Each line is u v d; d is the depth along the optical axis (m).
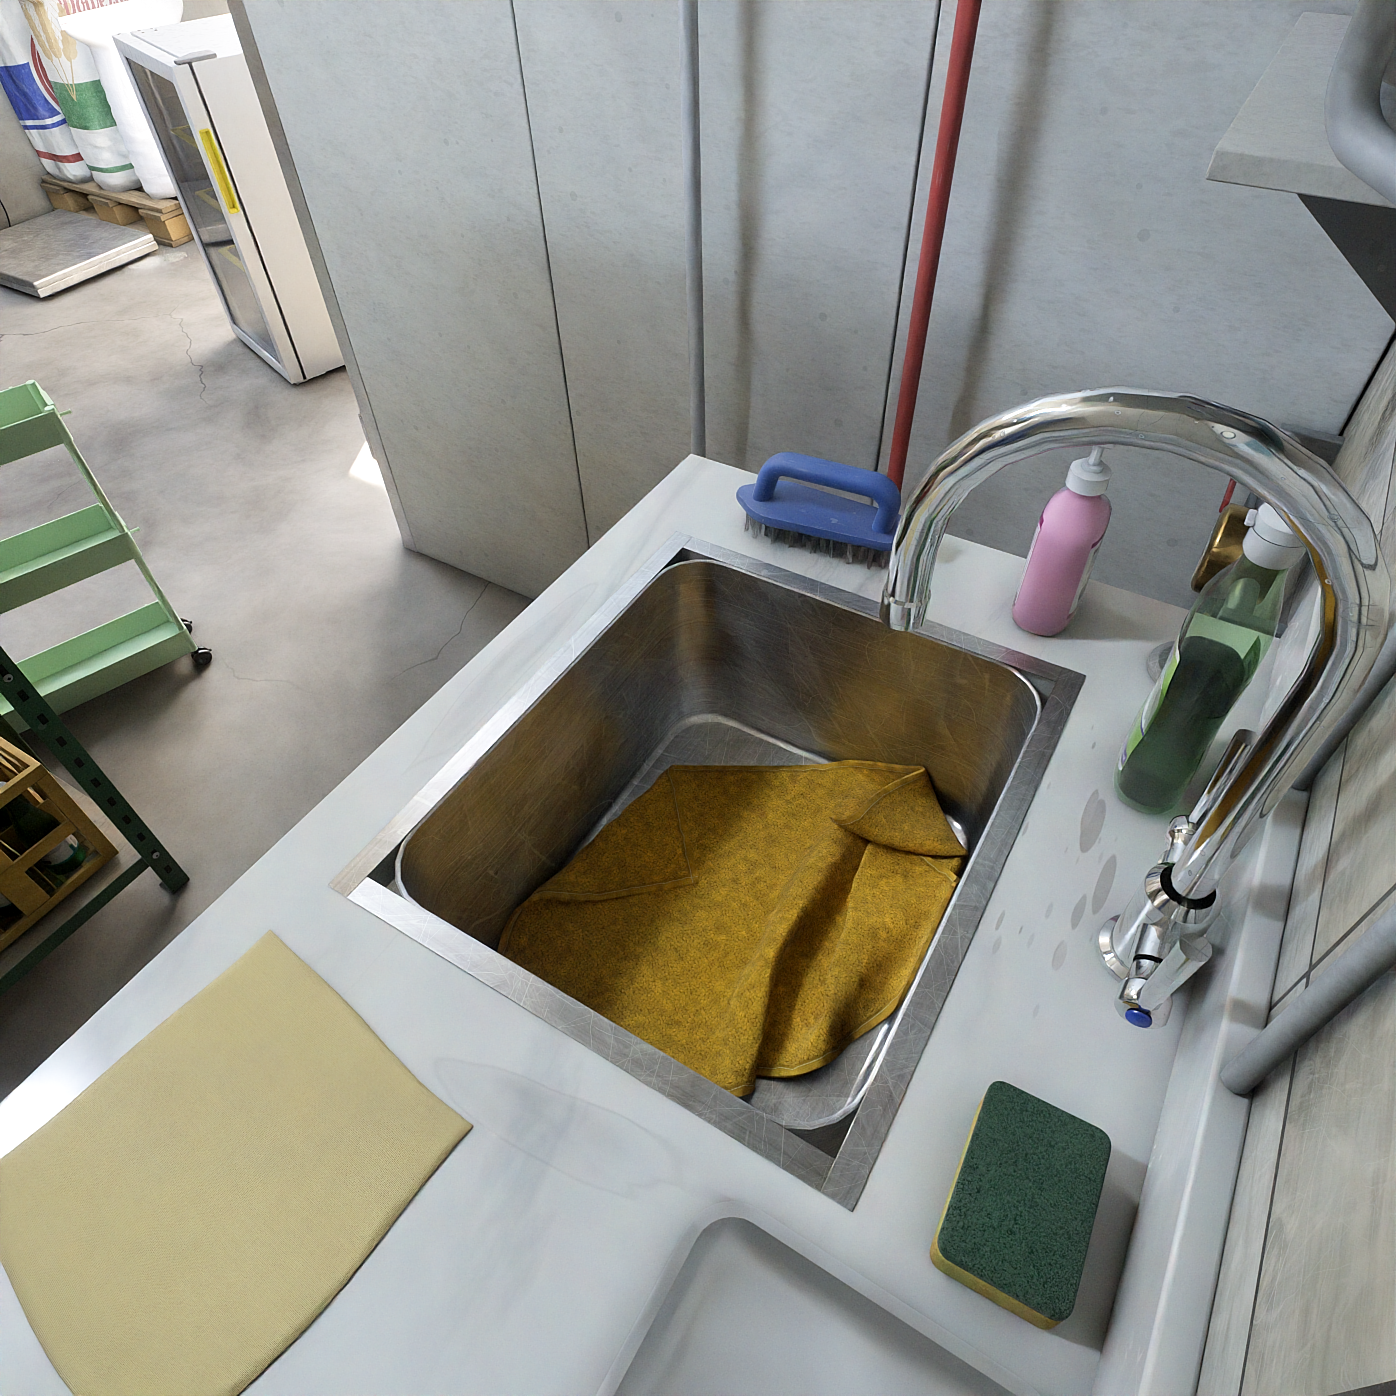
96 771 1.418
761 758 0.949
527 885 0.820
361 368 1.928
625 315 1.478
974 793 0.849
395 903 0.616
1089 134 0.993
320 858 0.644
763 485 0.841
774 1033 0.749
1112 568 1.315
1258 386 1.065
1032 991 0.564
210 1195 0.497
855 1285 0.445
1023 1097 0.491
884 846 0.856
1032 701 0.735
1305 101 0.656
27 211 3.891
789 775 0.929
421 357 1.805
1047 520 0.714
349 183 1.606
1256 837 0.560
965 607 0.803
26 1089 0.539
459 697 0.745
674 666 0.927
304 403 2.804
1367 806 0.456
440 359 1.780
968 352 1.220
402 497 2.166
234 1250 0.479
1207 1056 0.469
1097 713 0.716
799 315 1.315
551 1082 0.534
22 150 3.798
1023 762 0.683
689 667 0.940
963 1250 0.443
